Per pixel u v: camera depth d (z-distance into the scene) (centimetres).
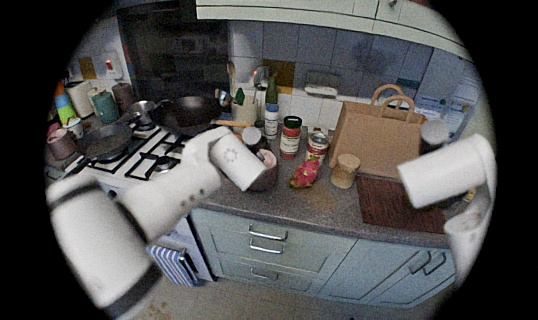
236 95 74.1
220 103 73.9
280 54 84.6
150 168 70.0
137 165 76.9
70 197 13.8
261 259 87.8
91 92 94.9
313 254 74.9
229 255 89.9
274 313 111.7
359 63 80.6
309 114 99.8
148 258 17.9
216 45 86.7
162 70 98.7
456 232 22.6
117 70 98.8
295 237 69.4
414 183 24.0
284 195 66.0
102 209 15.9
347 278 85.7
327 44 78.6
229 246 85.5
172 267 90.8
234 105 83.7
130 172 72.6
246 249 84.2
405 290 86.3
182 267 88.1
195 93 104.1
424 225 58.3
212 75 96.2
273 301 117.0
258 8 50.1
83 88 93.8
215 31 82.9
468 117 81.9
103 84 110.1
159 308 107.8
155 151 84.5
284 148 77.8
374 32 48.4
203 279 124.5
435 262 65.5
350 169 64.2
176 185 25.1
